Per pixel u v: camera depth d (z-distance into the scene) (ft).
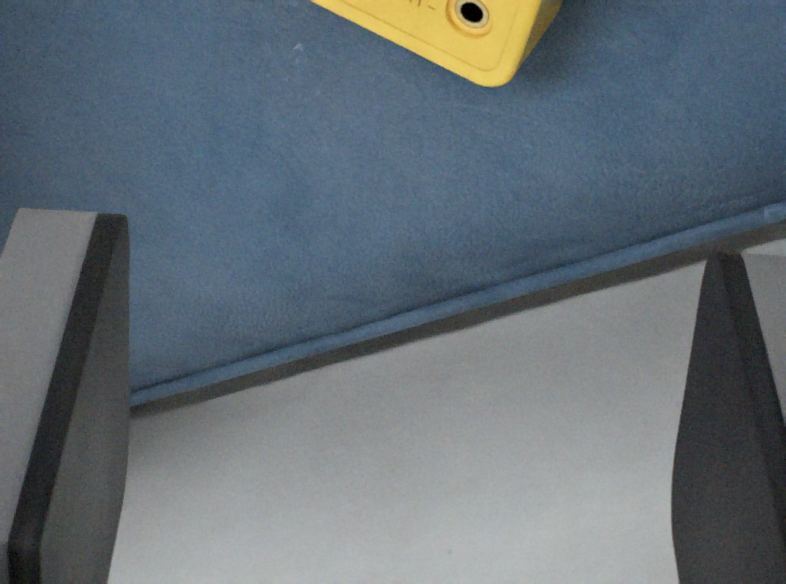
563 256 1.306
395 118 1.250
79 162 1.399
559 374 1.438
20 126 1.402
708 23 1.108
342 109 1.264
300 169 1.312
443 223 1.292
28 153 1.416
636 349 1.401
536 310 1.543
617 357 1.408
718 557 0.410
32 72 1.363
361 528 1.427
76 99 1.361
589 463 1.316
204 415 1.761
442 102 1.227
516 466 1.369
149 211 1.399
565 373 1.434
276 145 1.308
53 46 1.339
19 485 0.350
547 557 1.254
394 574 1.348
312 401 1.651
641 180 1.205
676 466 0.470
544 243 1.292
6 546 0.337
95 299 0.403
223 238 1.384
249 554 1.497
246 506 1.565
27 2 1.323
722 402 0.418
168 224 1.399
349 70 1.241
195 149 1.342
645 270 1.489
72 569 0.382
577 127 1.194
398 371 1.600
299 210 1.336
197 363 1.531
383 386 1.594
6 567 0.340
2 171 1.440
